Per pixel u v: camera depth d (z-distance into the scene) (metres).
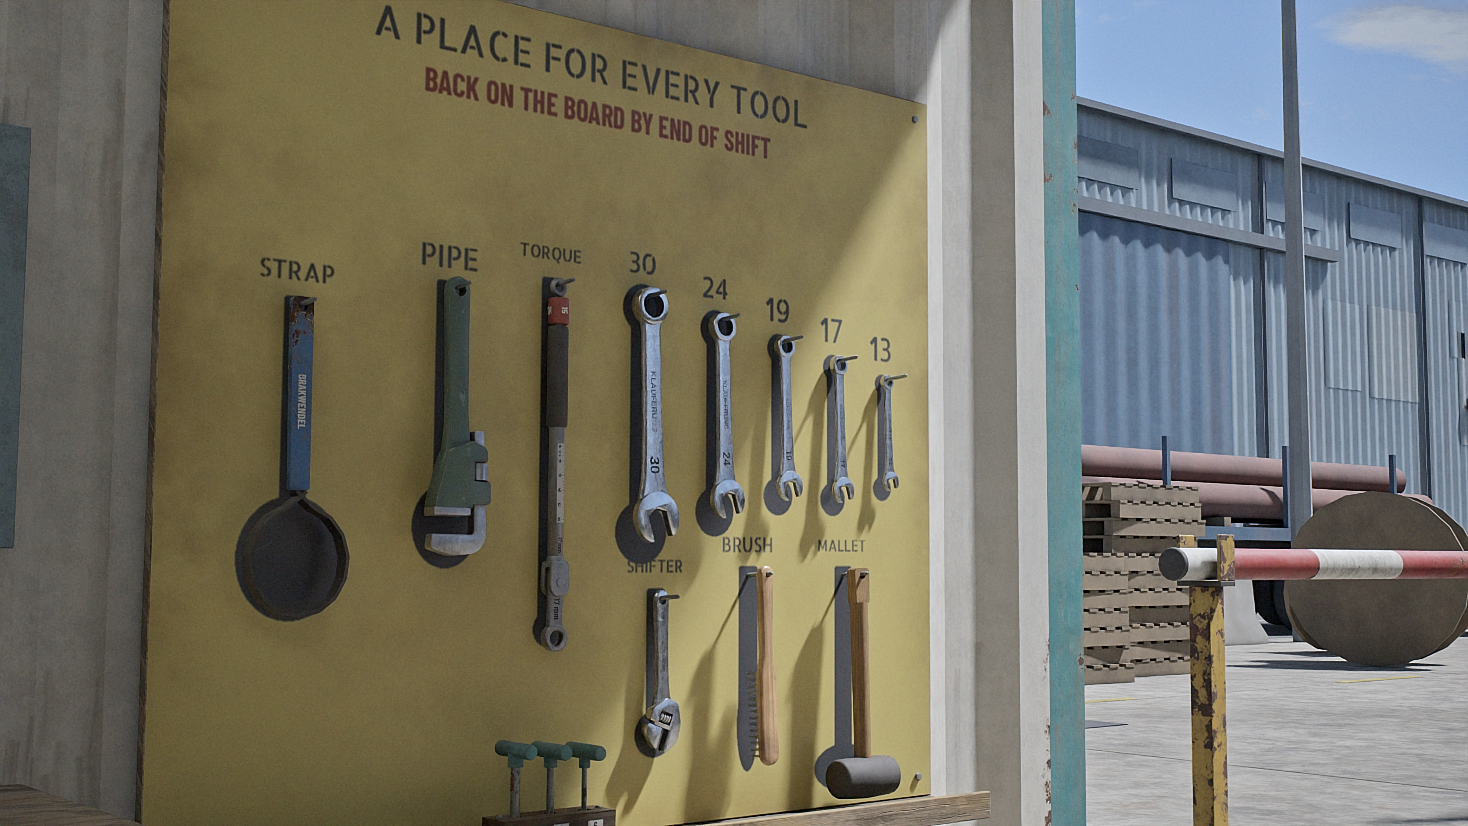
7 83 1.802
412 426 2.053
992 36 2.830
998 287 2.795
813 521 2.454
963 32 2.810
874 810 2.330
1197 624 4.051
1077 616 2.846
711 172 2.376
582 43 2.250
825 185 2.513
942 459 2.708
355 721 1.981
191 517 1.873
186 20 1.907
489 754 2.091
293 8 1.990
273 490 1.936
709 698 2.313
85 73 1.887
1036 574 2.787
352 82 2.033
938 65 2.757
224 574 1.893
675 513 2.253
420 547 2.049
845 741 2.466
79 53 1.884
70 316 1.859
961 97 2.797
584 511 2.203
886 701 2.523
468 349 2.074
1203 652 4.033
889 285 2.584
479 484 2.054
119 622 1.865
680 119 2.347
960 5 2.810
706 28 2.460
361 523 2.002
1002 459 2.771
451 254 2.103
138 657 1.866
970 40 2.820
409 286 2.063
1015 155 2.823
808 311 2.475
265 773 1.908
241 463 1.914
